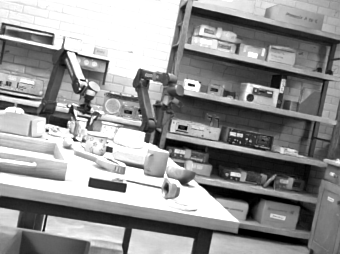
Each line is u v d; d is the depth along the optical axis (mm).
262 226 4816
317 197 4942
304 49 5265
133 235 4182
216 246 4352
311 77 5227
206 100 5156
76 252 2443
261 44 5197
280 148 4889
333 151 4853
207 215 1415
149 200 1462
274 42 5213
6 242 2750
